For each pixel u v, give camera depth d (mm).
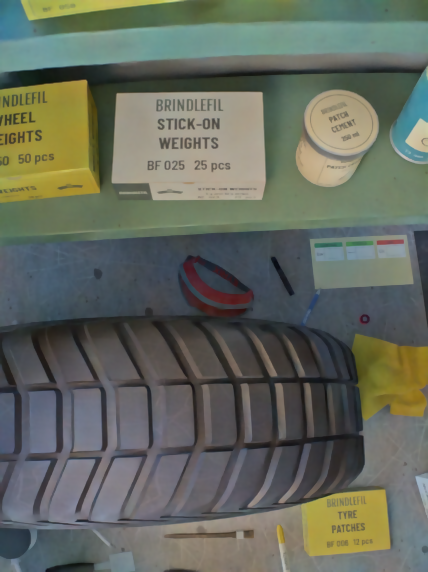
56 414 494
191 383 520
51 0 297
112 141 642
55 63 330
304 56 651
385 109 653
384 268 1200
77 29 307
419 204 625
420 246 1211
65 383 506
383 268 1200
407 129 595
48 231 617
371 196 627
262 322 589
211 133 591
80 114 581
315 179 617
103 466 489
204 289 1116
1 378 511
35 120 580
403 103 655
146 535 1077
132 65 651
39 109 583
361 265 1201
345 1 312
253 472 517
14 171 566
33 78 640
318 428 575
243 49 330
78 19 309
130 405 497
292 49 331
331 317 1176
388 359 1151
